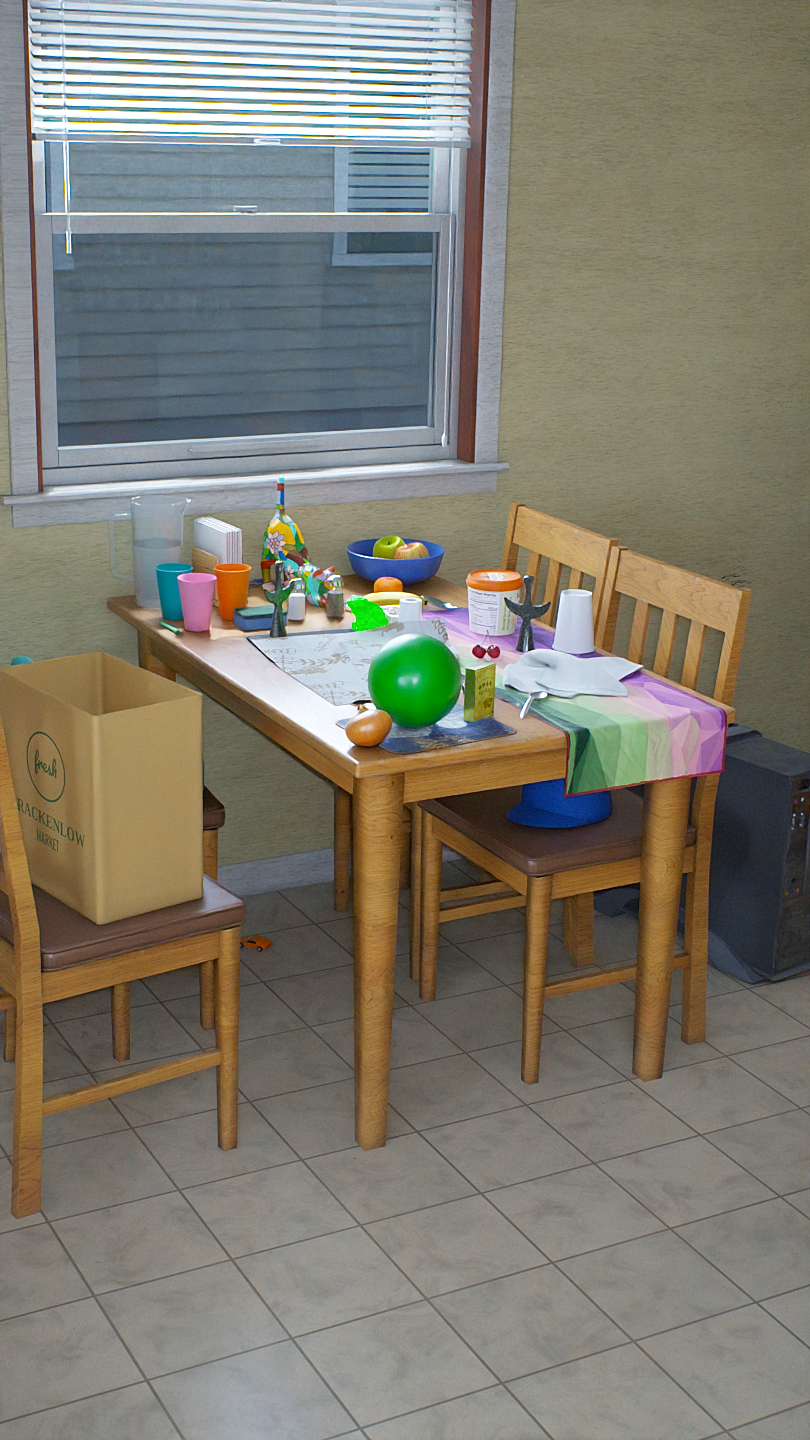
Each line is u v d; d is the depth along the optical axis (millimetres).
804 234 4702
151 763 3130
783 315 4741
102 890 3129
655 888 3530
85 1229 3130
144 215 3989
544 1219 3192
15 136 3744
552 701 3432
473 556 4515
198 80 3933
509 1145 3419
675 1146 3430
